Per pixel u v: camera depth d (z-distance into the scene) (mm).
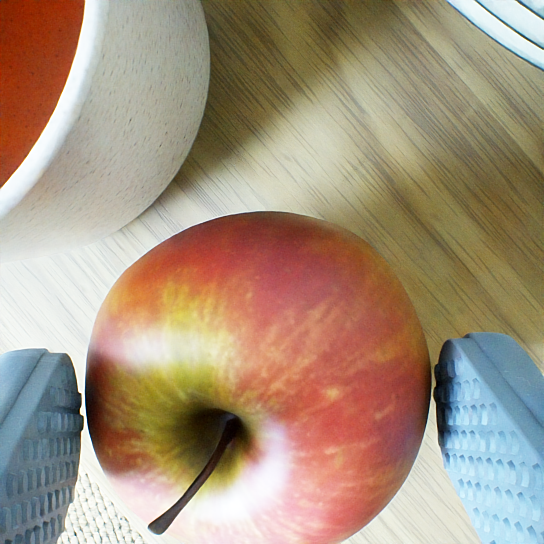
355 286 126
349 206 177
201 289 123
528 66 171
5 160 183
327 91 175
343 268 127
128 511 188
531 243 174
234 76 177
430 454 179
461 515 180
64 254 184
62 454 123
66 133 101
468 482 124
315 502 121
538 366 175
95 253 183
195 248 130
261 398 119
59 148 102
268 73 176
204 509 129
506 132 172
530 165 172
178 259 129
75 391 138
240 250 127
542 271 174
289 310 120
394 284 136
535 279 174
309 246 128
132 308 127
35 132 182
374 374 122
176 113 146
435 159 174
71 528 1039
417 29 173
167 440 128
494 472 110
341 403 119
